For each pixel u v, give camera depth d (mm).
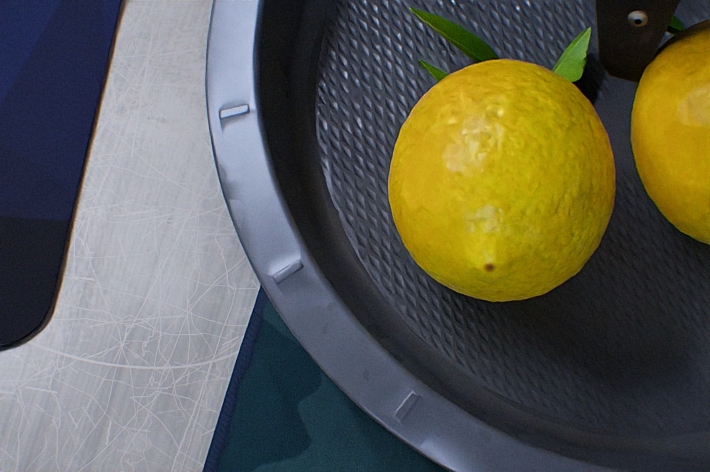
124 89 580
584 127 522
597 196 519
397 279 566
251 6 558
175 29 588
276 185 539
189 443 545
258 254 537
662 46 560
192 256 564
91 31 583
